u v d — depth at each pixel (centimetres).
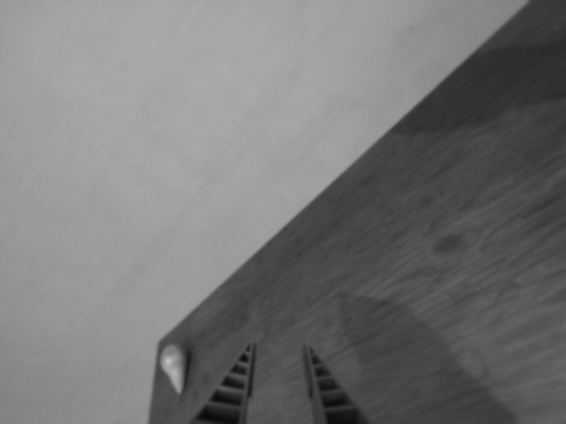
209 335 55.7
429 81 47.6
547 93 29.6
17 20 29.7
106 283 63.1
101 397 110.4
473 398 23.0
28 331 68.3
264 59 38.6
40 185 43.1
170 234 57.4
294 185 56.6
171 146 44.1
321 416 10.6
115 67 34.9
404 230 34.6
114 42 33.1
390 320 30.8
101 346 82.4
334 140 51.2
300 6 35.3
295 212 62.4
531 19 35.1
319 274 41.6
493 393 22.2
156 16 32.4
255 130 45.8
